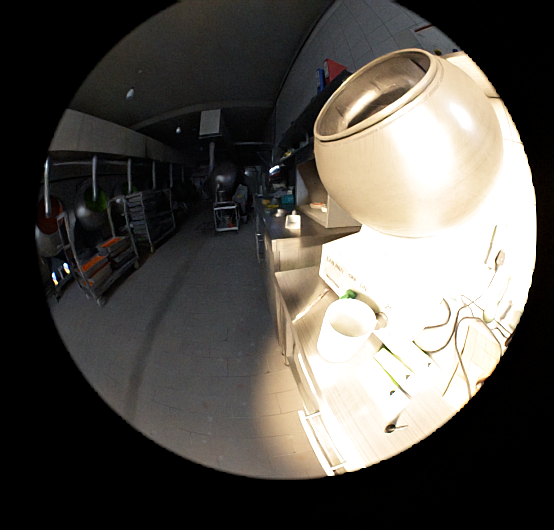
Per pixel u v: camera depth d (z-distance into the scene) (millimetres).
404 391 61
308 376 176
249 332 908
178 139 4476
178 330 767
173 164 4917
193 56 776
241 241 2661
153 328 675
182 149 5811
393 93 189
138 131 2087
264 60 1340
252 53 1110
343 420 54
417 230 119
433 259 184
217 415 230
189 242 2525
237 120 4070
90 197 1061
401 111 69
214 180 3147
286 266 485
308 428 73
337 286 310
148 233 1804
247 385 486
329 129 313
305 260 498
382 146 99
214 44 680
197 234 2983
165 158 3876
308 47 786
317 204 870
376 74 153
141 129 2088
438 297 120
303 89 1246
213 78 1593
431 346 113
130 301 813
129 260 1251
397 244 279
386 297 177
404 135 77
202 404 271
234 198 3682
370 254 282
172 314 903
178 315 916
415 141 71
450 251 150
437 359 77
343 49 431
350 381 119
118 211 2037
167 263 1708
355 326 192
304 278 405
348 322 204
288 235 469
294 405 368
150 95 1184
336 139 148
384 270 224
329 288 357
